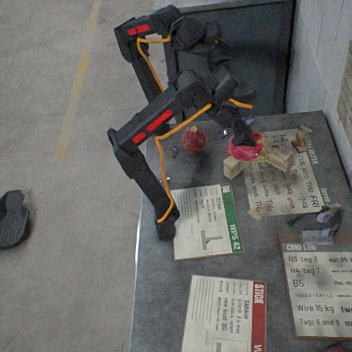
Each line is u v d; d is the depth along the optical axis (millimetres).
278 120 1751
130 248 2332
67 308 2145
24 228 2409
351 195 1467
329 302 1227
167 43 2311
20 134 3068
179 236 1424
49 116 3172
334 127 1672
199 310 1249
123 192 2605
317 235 1359
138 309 1274
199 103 1072
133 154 1125
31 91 3399
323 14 1758
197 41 1340
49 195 2654
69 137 2995
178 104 1068
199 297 1275
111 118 3087
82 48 3745
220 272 1324
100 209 2536
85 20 4057
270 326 1203
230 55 2414
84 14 4133
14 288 2255
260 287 1276
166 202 1303
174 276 1332
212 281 1304
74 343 2028
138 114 1102
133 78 3383
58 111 3201
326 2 1705
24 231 2399
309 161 1585
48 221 2520
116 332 2037
